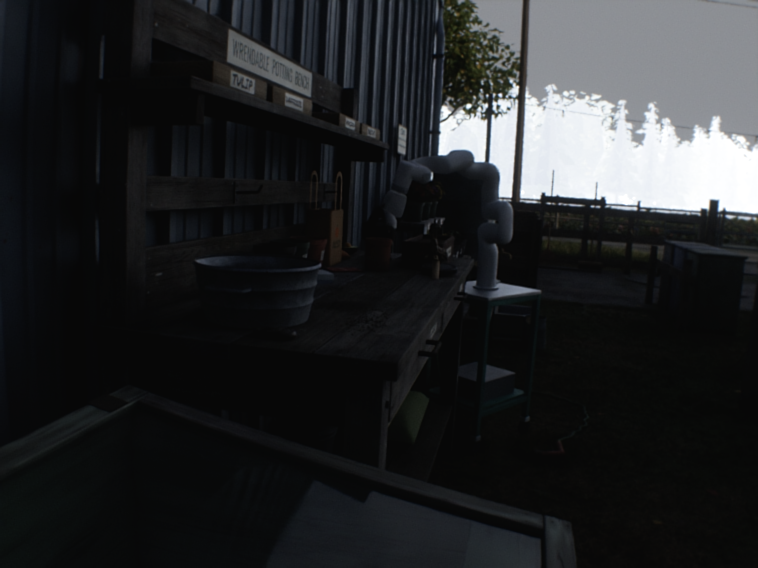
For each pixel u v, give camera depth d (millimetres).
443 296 1761
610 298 7506
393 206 2698
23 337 1125
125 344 1200
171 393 1235
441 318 1920
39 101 1111
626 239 10258
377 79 3733
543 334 4835
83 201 1269
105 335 1209
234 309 1242
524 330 4869
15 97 1048
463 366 3154
